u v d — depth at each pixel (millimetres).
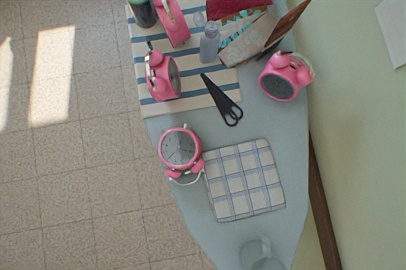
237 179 459
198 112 480
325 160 532
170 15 388
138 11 444
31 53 1433
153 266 1278
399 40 301
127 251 1289
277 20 501
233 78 486
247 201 453
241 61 478
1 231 1311
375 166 384
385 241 391
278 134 472
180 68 491
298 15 378
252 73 488
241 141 472
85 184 1335
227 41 466
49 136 1371
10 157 1359
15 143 1369
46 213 1319
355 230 467
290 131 473
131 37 499
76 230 1306
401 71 308
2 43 1443
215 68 489
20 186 1339
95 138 1365
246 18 458
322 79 488
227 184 458
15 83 1412
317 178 564
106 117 1379
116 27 1445
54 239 1302
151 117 480
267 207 452
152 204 1316
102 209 1317
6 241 1304
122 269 1278
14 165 1353
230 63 473
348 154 447
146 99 482
